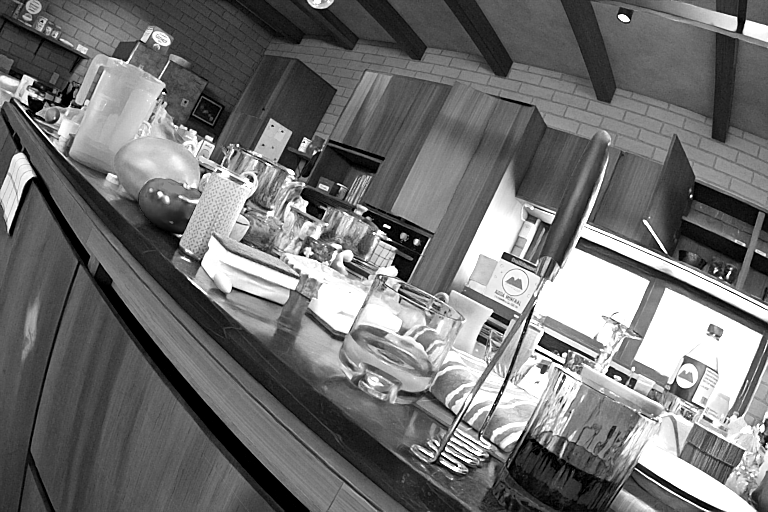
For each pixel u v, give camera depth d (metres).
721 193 2.402
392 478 0.298
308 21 4.939
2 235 0.934
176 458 0.383
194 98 4.604
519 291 2.738
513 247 3.412
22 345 0.678
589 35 2.561
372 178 3.507
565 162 2.974
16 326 0.718
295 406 0.353
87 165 0.854
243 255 0.512
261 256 0.554
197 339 0.399
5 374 0.722
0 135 1.380
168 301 0.452
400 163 3.342
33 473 0.580
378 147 3.484
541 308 2.835
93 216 0.610
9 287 0.796
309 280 0.698
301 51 5.313
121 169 0.708
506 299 2.770
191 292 0.454
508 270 2.804
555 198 2.961
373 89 3.655
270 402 0.351
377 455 0.308
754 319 2.450
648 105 3.068
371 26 4.393
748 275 2.460
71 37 3.884
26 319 0.686
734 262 2.531
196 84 4.552
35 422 0.600
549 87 3.537
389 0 3.696
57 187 0.723
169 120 1.445
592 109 3.305
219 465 0.353
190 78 4.473
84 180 0.699
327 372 0.399
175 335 0.418
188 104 4.583
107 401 0.467
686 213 2.640
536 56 3.467
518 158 2.958
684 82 2.617
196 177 0.753
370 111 3.614
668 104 2.982
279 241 1.033
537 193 3.036
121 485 0.425
